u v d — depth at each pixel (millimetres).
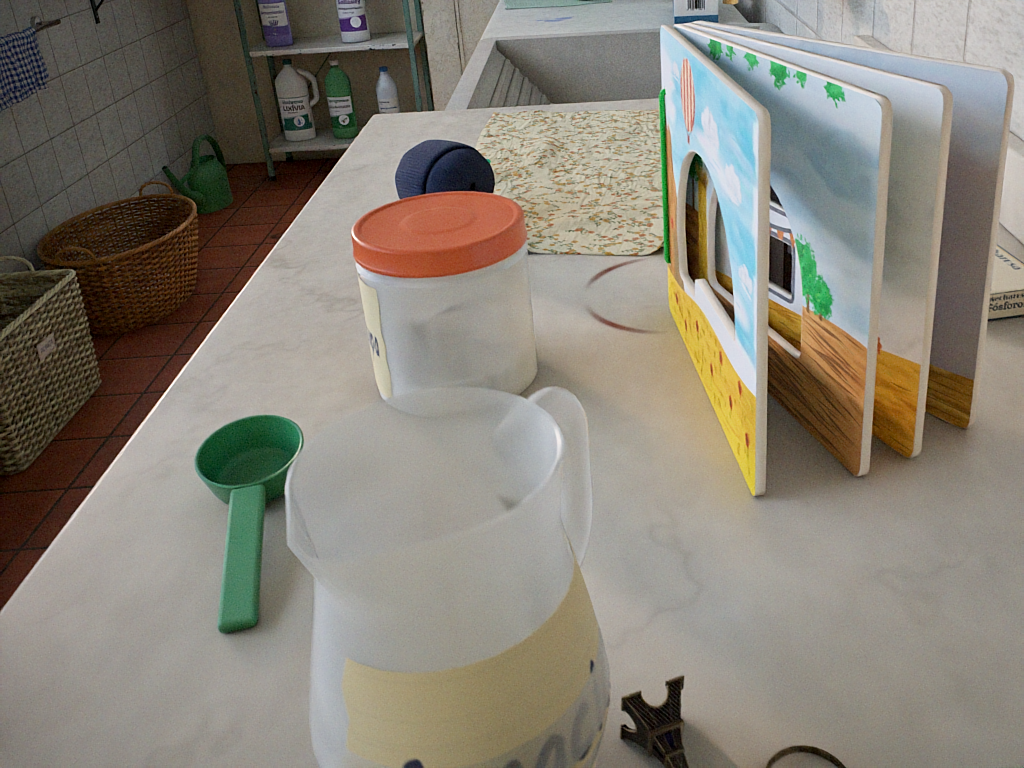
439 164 778
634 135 1042
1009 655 375
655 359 598
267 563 443
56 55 2994
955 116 463
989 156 455
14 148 2752
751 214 417
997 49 806
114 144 3319
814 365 498
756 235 412
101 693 378
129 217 3394
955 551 430
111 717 367
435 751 261
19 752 355
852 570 421
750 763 337
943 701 357
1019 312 625
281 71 3946
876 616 396
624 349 611
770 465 493
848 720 351
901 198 452
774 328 573
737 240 447
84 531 470
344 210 869
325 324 662
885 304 480
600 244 768
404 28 4067
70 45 3077
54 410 2294
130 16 3488
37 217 2844
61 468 2179
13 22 2782
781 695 363
